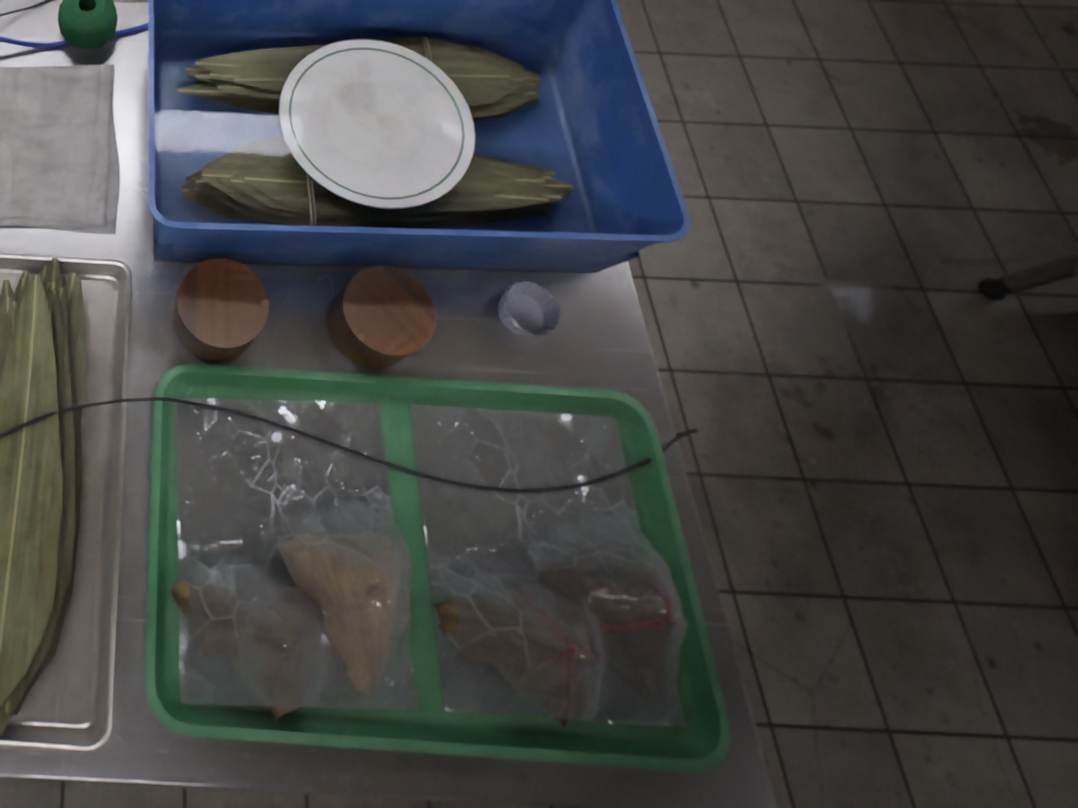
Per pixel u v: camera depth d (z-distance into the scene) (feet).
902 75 6.362
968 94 6.285
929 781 4.256
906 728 4.363
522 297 2.698
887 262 5.623
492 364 2.593
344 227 2.334
